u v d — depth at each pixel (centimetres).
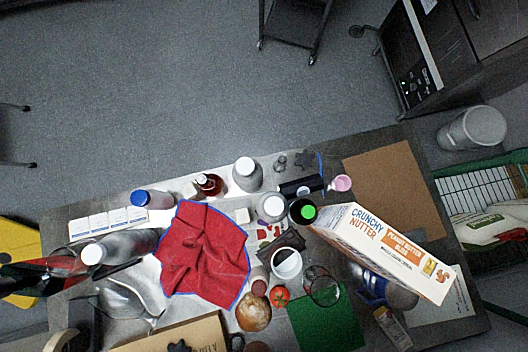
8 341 116.4
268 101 167.9
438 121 168.2
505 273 95.7
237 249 64.5
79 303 61.1
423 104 135.3
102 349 61.5
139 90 167.2
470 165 63.5
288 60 173.5
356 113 167.9
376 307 64.6
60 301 63.2
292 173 70.2
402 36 138.4
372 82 172.1
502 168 109.9
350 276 65.8
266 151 161.9
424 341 63.5
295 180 66.1
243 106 166.9
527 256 98.0
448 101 137.5
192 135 162.6
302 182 64.8
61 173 156.4
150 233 62.5
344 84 171.3
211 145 161.7
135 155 159.5
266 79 170.6
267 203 46.7
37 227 150.5
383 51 157.3
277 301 60.4
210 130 163.5
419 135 166.2
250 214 61.1
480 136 154.7
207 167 159.2
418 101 138.4
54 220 66.5
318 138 164.2
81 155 158.7
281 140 163.4
